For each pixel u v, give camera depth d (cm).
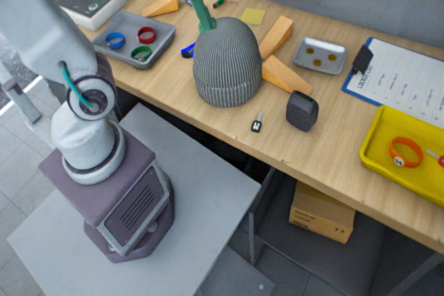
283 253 117.4
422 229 56.1
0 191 188.4
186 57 90.2
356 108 73.4
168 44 95.0
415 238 57.7
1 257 164.1
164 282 65.9
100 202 53.0
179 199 76.6
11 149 206.8
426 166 62.5
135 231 62.4
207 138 151.4
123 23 104.0
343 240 114.9
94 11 103.0
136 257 68.5
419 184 60.6
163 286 65.5
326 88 78.0
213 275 145.8
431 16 78.2
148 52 93.7
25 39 38.4
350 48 85.3
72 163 53.0
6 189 188.7
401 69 78.2
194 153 83.9
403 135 67.3
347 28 90.3
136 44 96.7
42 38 39.2
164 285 65.6
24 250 73.6
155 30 99.6
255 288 140.5
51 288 67.8
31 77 248.2
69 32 40.2
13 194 186.1
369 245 115.2
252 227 115.8
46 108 225.6
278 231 122.1
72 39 40.8
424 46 82.5
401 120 67.9
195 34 96.8
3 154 205.1
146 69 89.5
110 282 67.2
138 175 56.2
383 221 60.0
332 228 111.9
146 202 61.8
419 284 135.1
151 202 63.4
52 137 50.3
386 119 69.8
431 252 63.8
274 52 87.9
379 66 79.6
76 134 49.8
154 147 86.6
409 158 64.0
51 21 38.4
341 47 83.5
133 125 92.1
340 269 111.7
